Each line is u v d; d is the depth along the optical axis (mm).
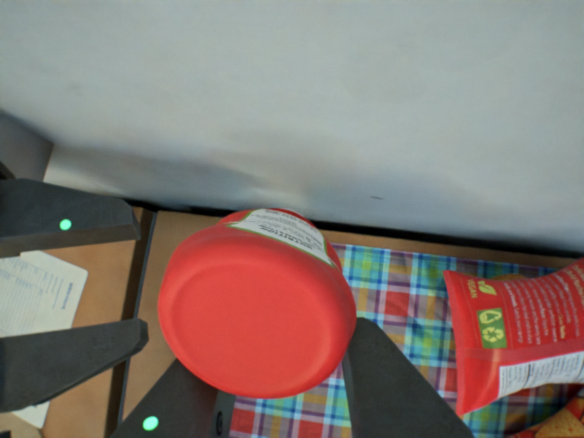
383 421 94
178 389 109
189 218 376
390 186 230
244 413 327
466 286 279
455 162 173
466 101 117
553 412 298
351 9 84
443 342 325
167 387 109
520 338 250
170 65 120
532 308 255
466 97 114
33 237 150
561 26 73
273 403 327
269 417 325
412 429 91
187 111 157
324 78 118
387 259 347
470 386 271
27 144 205
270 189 283
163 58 116
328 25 91
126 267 371
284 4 85
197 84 132
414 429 91
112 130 192
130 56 116
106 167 280
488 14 76
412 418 94
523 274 331
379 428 92
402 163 186
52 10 92
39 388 125
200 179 281
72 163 281
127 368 378
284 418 323
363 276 345
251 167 231
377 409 98
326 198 287
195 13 92
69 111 170
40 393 124
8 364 124
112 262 373
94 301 366
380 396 102
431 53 95
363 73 111
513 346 250
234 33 99
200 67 120
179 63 118
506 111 117
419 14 81
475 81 104
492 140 142
